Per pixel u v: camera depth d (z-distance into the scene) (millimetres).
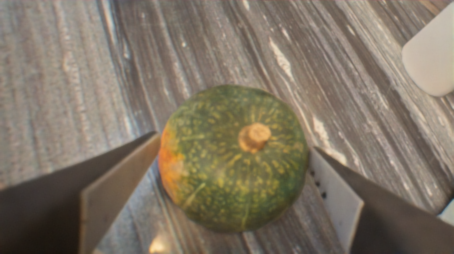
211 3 195
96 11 153
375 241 63
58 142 113
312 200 151
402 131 207
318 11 240
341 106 195
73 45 138
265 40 198
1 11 132
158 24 167
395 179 181
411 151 201
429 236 55
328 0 256
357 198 76
